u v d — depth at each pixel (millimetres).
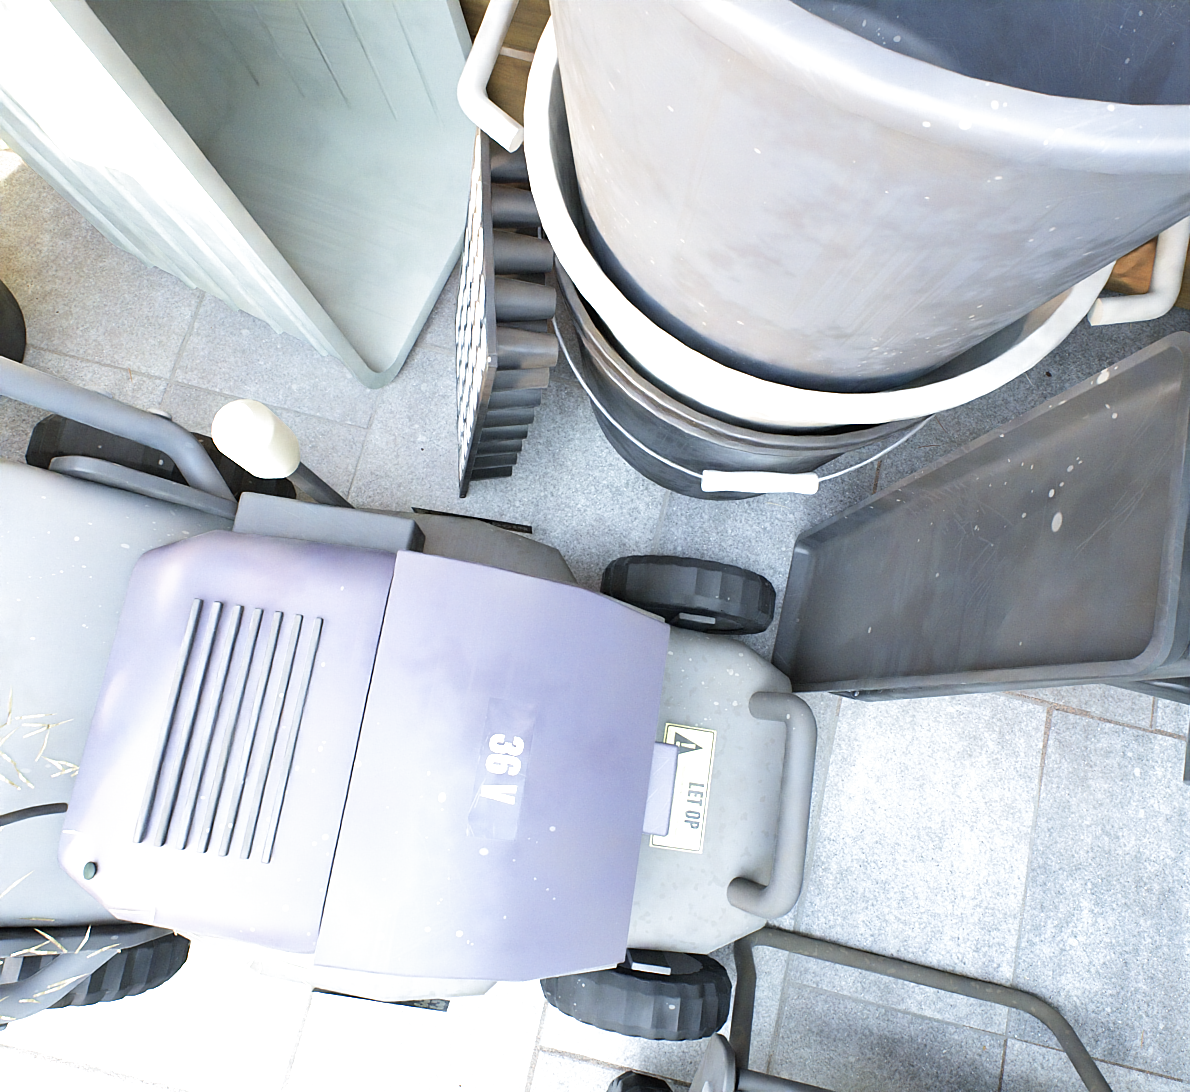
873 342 416
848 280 352
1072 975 748
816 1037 729
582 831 510
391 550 559
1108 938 756
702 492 782
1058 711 794
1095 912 760
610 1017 592
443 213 833
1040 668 404
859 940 746
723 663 649
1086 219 289
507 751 494
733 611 657
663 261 422
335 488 805
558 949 494
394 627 493
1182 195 284
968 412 849
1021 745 787
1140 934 758
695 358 463
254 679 485
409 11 693
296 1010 715
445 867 475
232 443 438
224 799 472
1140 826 776
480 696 495
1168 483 380
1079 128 228
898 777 776
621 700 535
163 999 712
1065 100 230
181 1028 709
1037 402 855
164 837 465
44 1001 507
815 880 755
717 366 462
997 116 228
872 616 645
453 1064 713
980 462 534
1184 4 434
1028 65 532
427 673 491
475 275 609
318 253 829
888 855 762
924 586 577
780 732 662
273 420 448
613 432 762
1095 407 436
